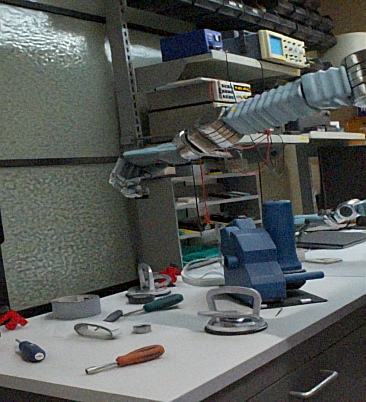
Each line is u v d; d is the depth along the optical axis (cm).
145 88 214.3
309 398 122.2
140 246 220.2
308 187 324.5
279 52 228.5
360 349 144.9
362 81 90.4
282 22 262.4
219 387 94.9
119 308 154.2
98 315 147.8
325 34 298.8
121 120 217.6
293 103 98.5
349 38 307.3
